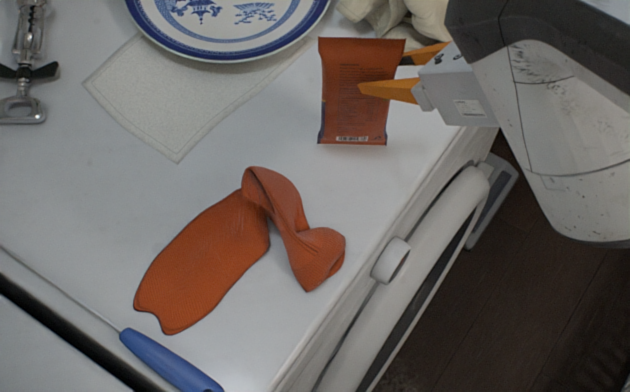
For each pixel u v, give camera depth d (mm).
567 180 382
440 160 871
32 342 741
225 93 872
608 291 1816
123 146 839
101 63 887
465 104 567
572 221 400
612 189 374
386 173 831
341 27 918
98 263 778
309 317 758
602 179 372
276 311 760
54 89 870
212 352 740
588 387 1714
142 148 838
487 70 370
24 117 839
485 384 1712
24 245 785
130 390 726
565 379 1721
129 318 754
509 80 362
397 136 852
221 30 899
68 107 860
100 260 780
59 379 726
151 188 817
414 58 688
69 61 887
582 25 288
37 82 873
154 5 901
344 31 915
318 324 759
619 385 1718
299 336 749
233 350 742
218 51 870
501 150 1980
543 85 353
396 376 1715
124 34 906
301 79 883
